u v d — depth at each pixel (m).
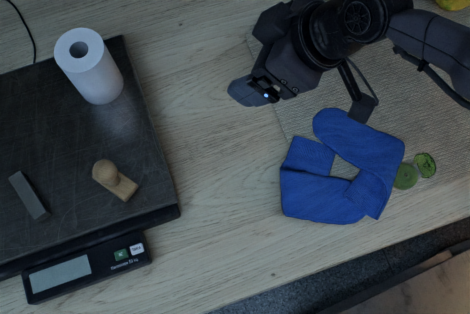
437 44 0.420
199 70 0.853
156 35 0.875
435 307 0.804
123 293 0.756
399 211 0.773
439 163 0.787
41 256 0.740
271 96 0.562
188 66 0.856
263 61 0.535
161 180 0.750
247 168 0.802
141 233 0.748
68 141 0.773
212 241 0.772
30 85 0.802
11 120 0.786
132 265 0.733
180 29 0.876
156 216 0.749
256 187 0.793
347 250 0.760
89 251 0.741
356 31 0.459
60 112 0.787
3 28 0.891
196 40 0.869
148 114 0.781
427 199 0.777
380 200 0.753
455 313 0.801
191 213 0.785
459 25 0.417
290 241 0.767
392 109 0.815
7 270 0.736
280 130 0.817
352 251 0.759
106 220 0.736
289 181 0.760
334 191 0.771
